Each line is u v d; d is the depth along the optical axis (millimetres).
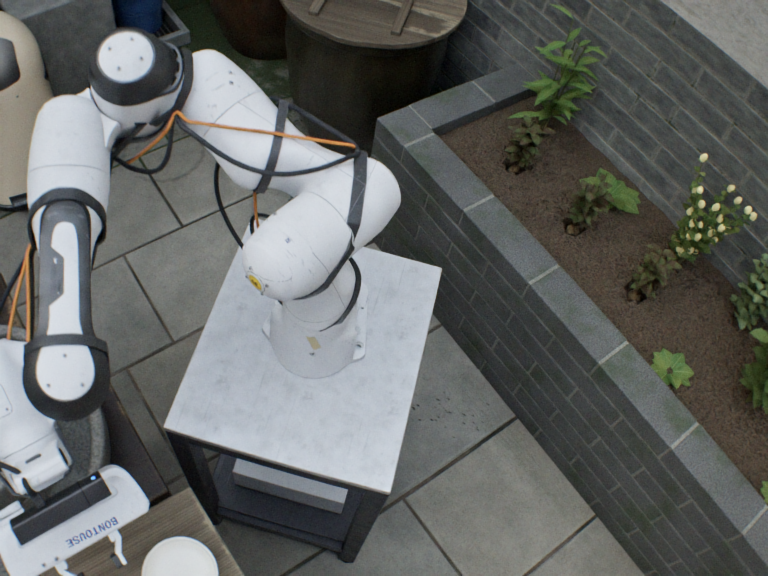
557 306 1574
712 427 1502
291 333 1094
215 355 1165
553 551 1736
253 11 2327
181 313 1969
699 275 1739
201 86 856
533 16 1907
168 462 1728
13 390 750
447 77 2385
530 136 1756
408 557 1681
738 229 1546
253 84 890
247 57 2608
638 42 1647
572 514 1794
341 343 1124
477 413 1924
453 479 1810
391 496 1763
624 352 1530
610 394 1516
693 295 1699
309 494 1492
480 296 1810
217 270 2064
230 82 862
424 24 1887
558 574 1699
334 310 1019
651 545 1633
